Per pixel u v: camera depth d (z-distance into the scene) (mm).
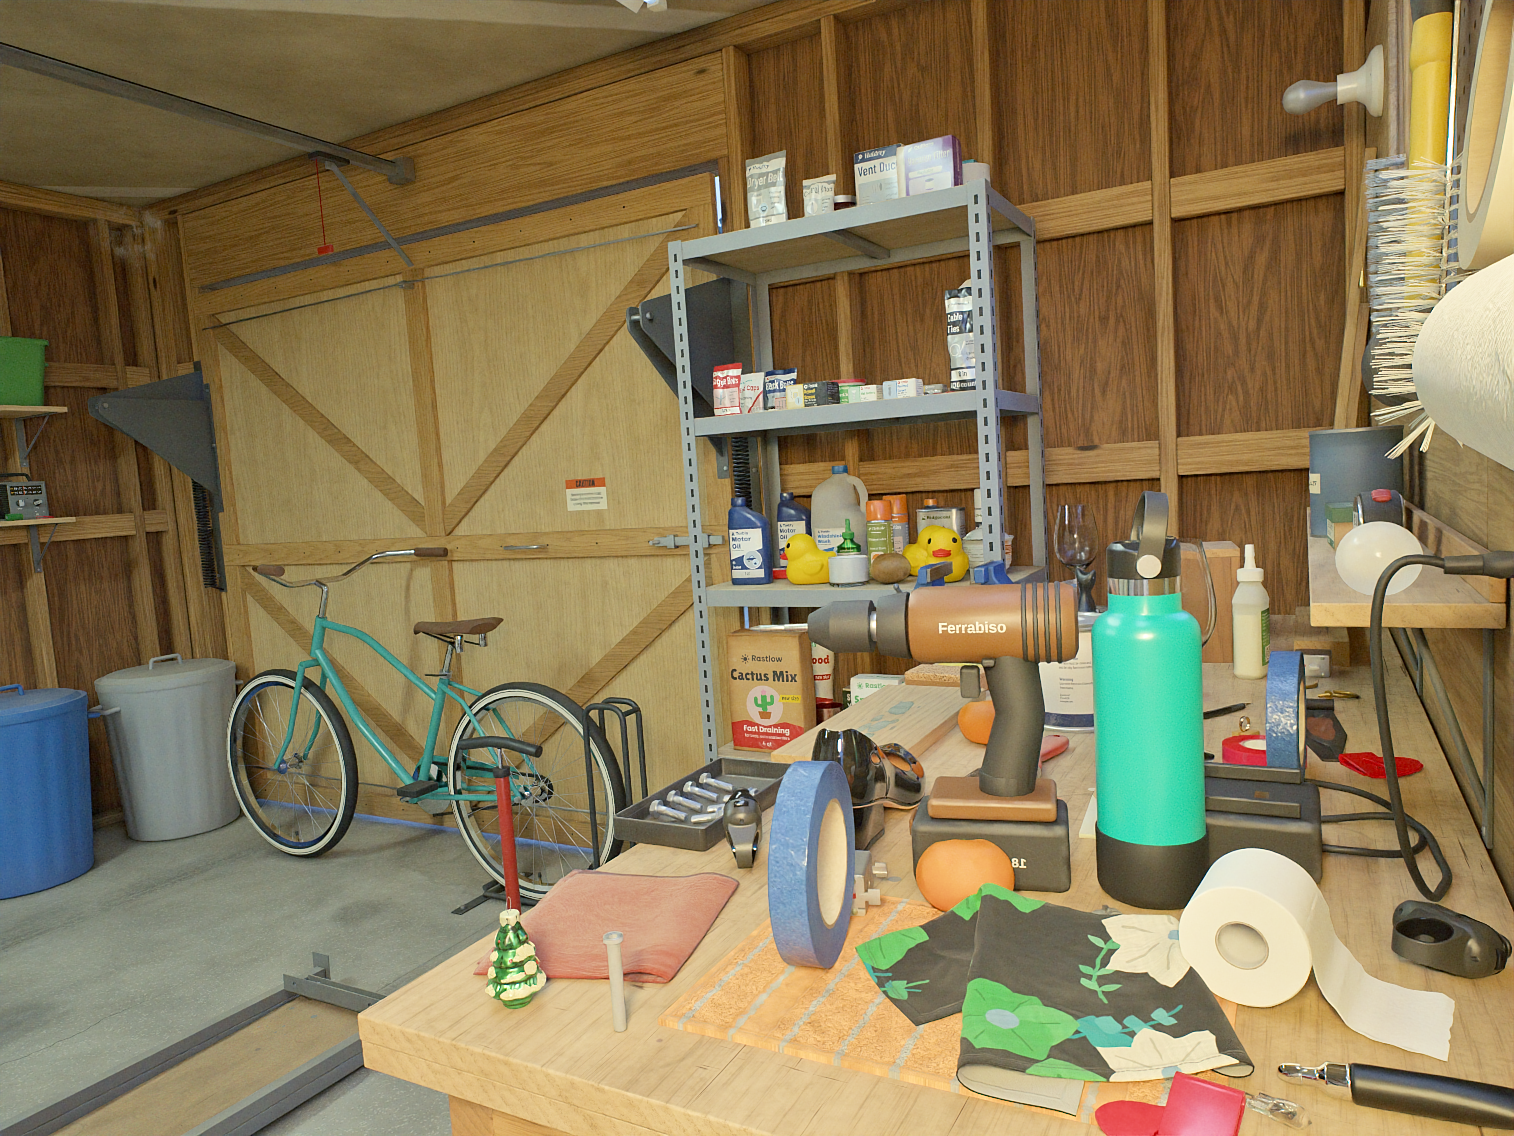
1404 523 951
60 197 3928
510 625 3466
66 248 4029
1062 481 2527
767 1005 608
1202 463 2369
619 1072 556
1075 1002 568
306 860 3503
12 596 3845
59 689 3600
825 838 696
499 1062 581
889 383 2272
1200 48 2351
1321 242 2280
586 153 3097
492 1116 634
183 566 4331
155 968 2745
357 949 2778
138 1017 2482
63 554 4005
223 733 3928
